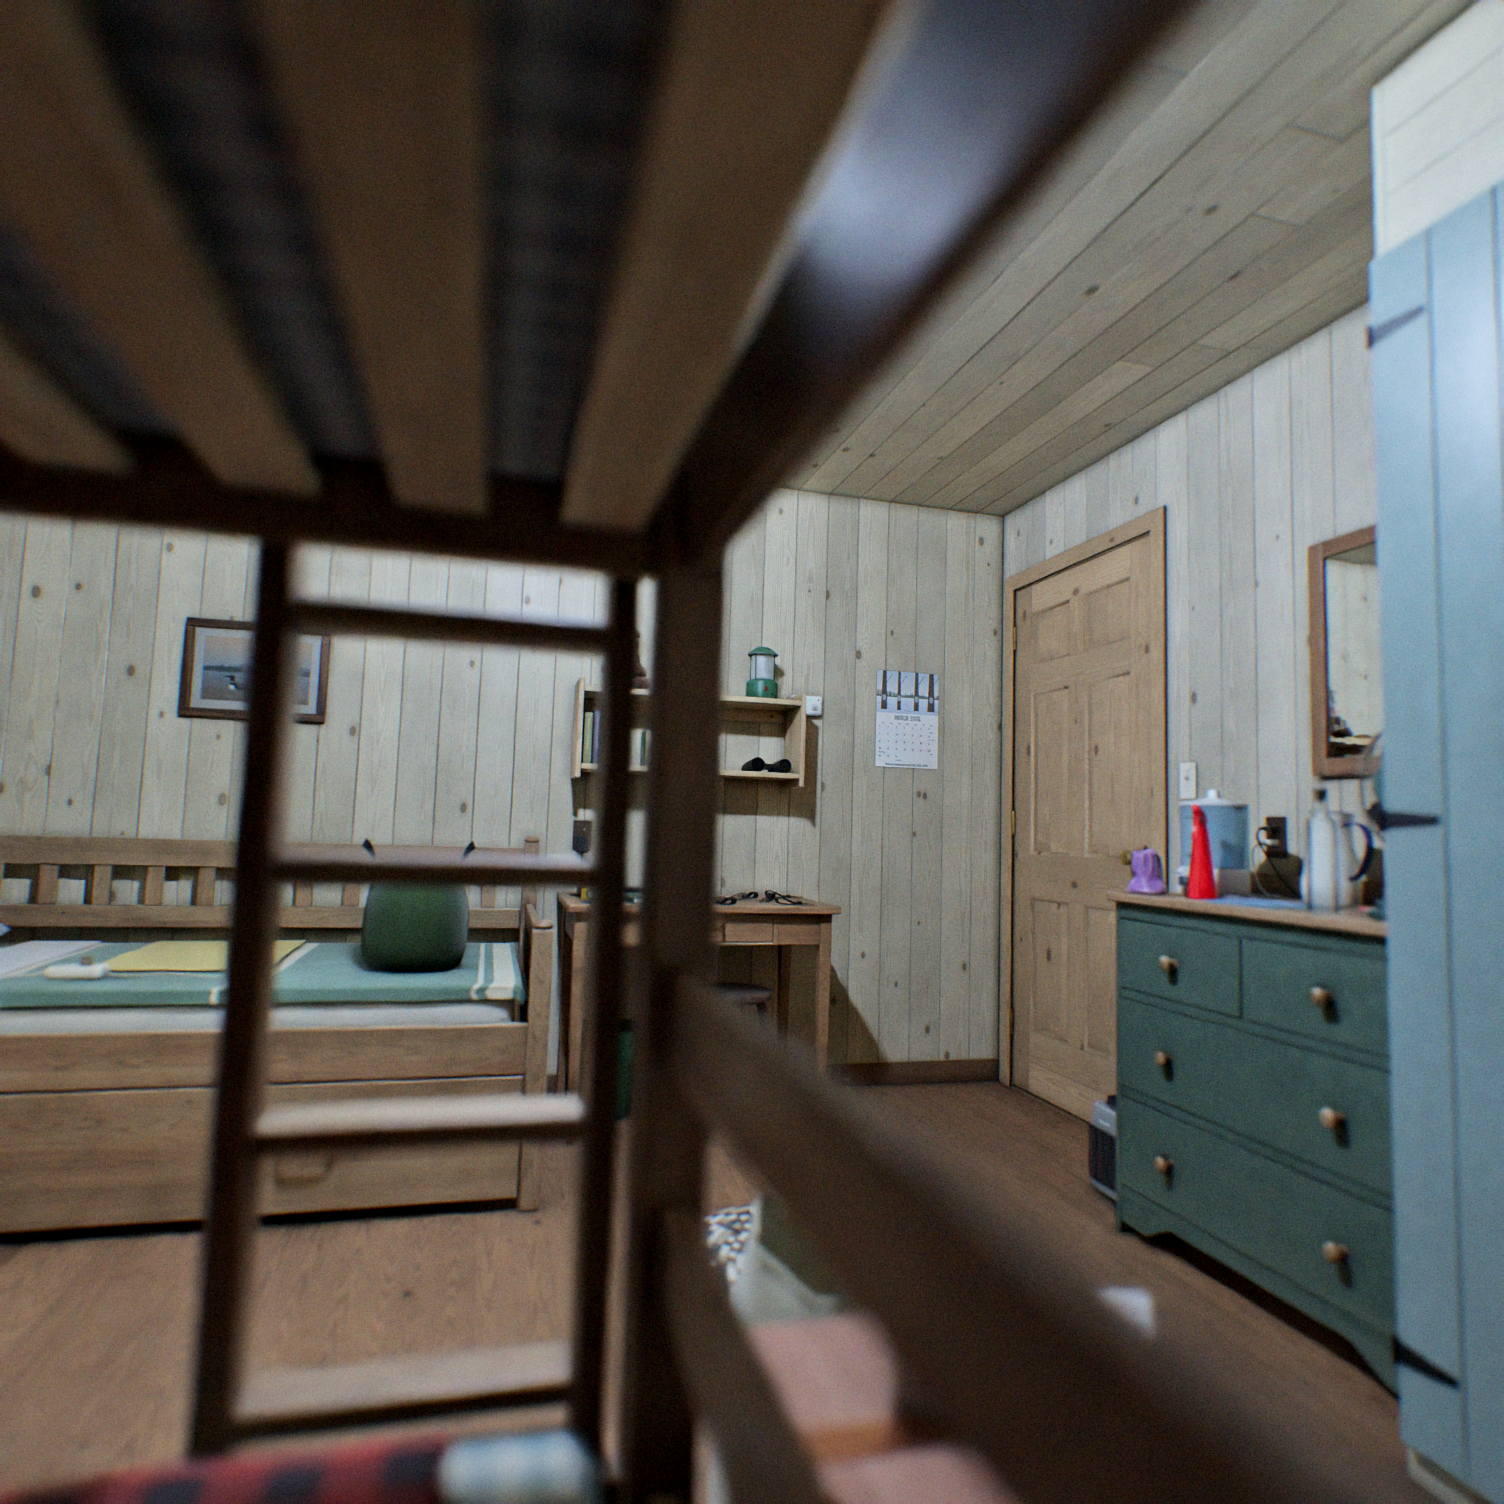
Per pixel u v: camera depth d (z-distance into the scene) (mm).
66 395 700
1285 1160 1961
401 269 508
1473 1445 1414
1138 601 3235
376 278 517
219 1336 840
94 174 440
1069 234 2190
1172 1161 2272
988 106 377
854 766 3875
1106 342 2661
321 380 684
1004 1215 344
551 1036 3482
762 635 3816
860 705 3902
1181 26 294
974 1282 339
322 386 694
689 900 920
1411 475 1596
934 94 428
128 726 3197
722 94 379
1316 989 1867
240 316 598
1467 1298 1434
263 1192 2298
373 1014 2442
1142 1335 264
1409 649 1583
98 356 657
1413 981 1544
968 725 4026
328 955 2939
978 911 3973
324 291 567
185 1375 1694
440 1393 893
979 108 384
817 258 584
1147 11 289
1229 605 2830
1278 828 2601
